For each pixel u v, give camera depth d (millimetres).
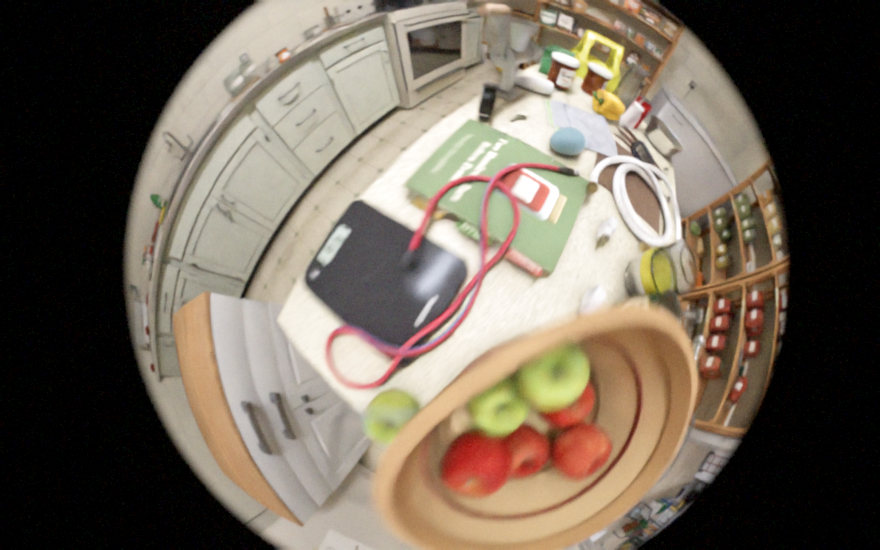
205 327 219
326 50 482
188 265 420
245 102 333
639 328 100
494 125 353
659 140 331
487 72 1530
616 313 89
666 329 85
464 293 270
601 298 240
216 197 487
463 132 319
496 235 274
